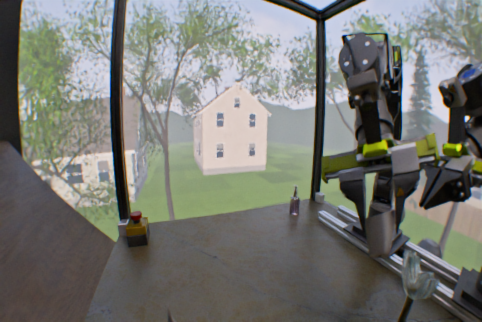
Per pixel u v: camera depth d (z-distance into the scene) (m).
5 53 0.515
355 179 0.241
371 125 0.215
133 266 0.442
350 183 0.247
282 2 0.686
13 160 0.599
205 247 0.559
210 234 0.630
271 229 0.672
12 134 0.651
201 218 0.735
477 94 0.147
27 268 0.413
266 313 0.351
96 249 0.844
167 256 0.502
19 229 0.461
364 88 0.185
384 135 0.214
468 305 0.210
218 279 0.438
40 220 0.600
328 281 0.424
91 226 0.929
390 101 0.417
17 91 0.665
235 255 0.530
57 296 0.471
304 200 0.937
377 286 0.383
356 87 0.189
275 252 0.546
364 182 0.248
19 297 0.326
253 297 0.390
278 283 0.430
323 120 0.867
